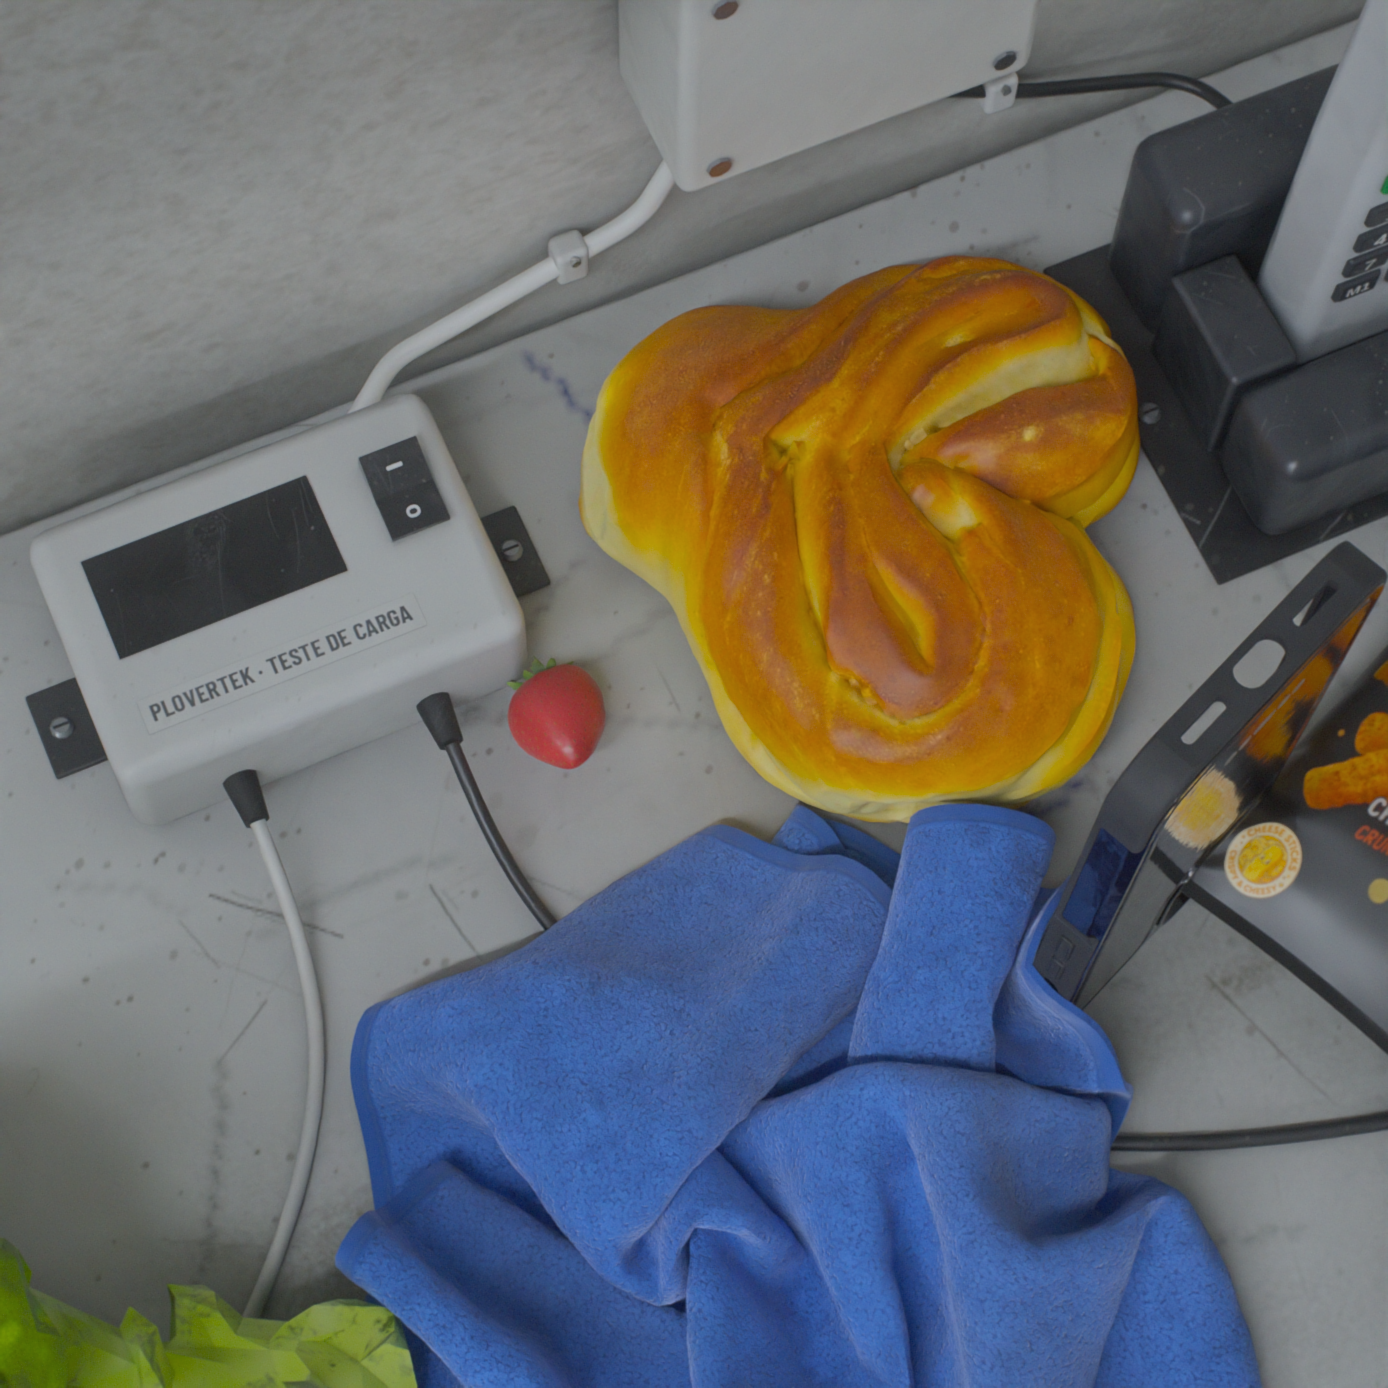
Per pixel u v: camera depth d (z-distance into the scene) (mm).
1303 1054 733
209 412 780
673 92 675
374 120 698
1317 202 726
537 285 776
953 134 817
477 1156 718
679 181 703
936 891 711
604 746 762
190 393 768
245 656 729
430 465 749
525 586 777
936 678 719
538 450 794
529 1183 696
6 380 727
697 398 752
